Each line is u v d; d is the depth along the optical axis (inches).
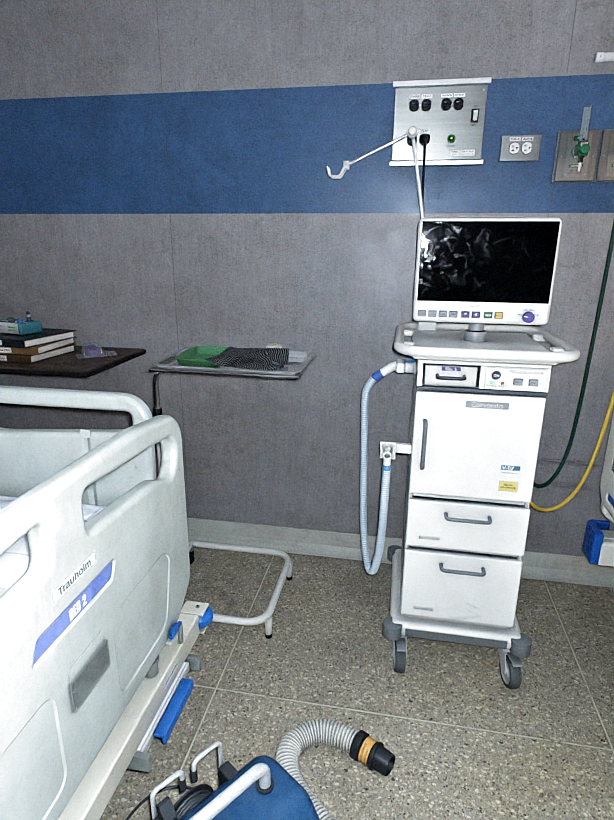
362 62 70.57
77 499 33.65
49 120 80.09
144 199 80.95
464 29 67.51
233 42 72.63
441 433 58.02
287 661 68.27
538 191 71.23
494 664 68.05
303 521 92.05
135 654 43.03
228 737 57.69
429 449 58.78
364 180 74.68
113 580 38.68
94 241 84.28
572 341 75.88
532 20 65.99
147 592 44.51
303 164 75.50
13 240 86.68
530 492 58.14
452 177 72.59
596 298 73.72
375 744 54.12
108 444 37.95
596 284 73.22
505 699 62.81
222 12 71.82
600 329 74.77
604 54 64.54
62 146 80.86
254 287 81.82
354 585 83.61
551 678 65.92
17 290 89.13
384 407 83.61
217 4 71.65
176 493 48.98
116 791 51.91
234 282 82.16
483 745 57.00
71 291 87.44
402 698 62.83
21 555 41.89
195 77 74.75
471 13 66.90
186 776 53.43
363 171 74.37
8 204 85.06
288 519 92.46
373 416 84.36
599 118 67.67
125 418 92.48
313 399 85.33
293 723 59.44
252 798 39.42
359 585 83.63
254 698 62.67
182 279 83.50
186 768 54.24
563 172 68.83
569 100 67.69
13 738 29.09
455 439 57.93
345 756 55.65
